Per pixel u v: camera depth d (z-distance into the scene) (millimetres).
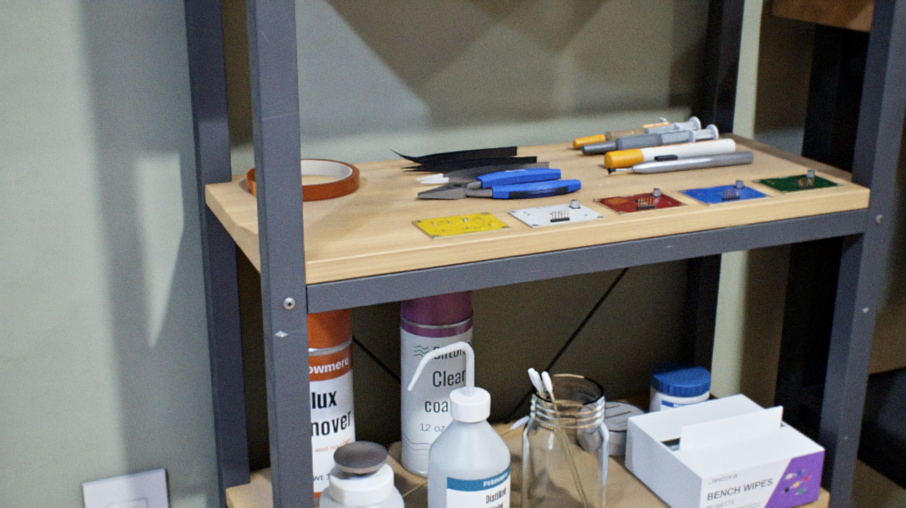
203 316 979
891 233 1275
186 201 941
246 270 981
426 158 969
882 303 1304
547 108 1050
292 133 693
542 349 1133
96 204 913
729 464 939
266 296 730
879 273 930
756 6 1108
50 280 917
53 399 948
